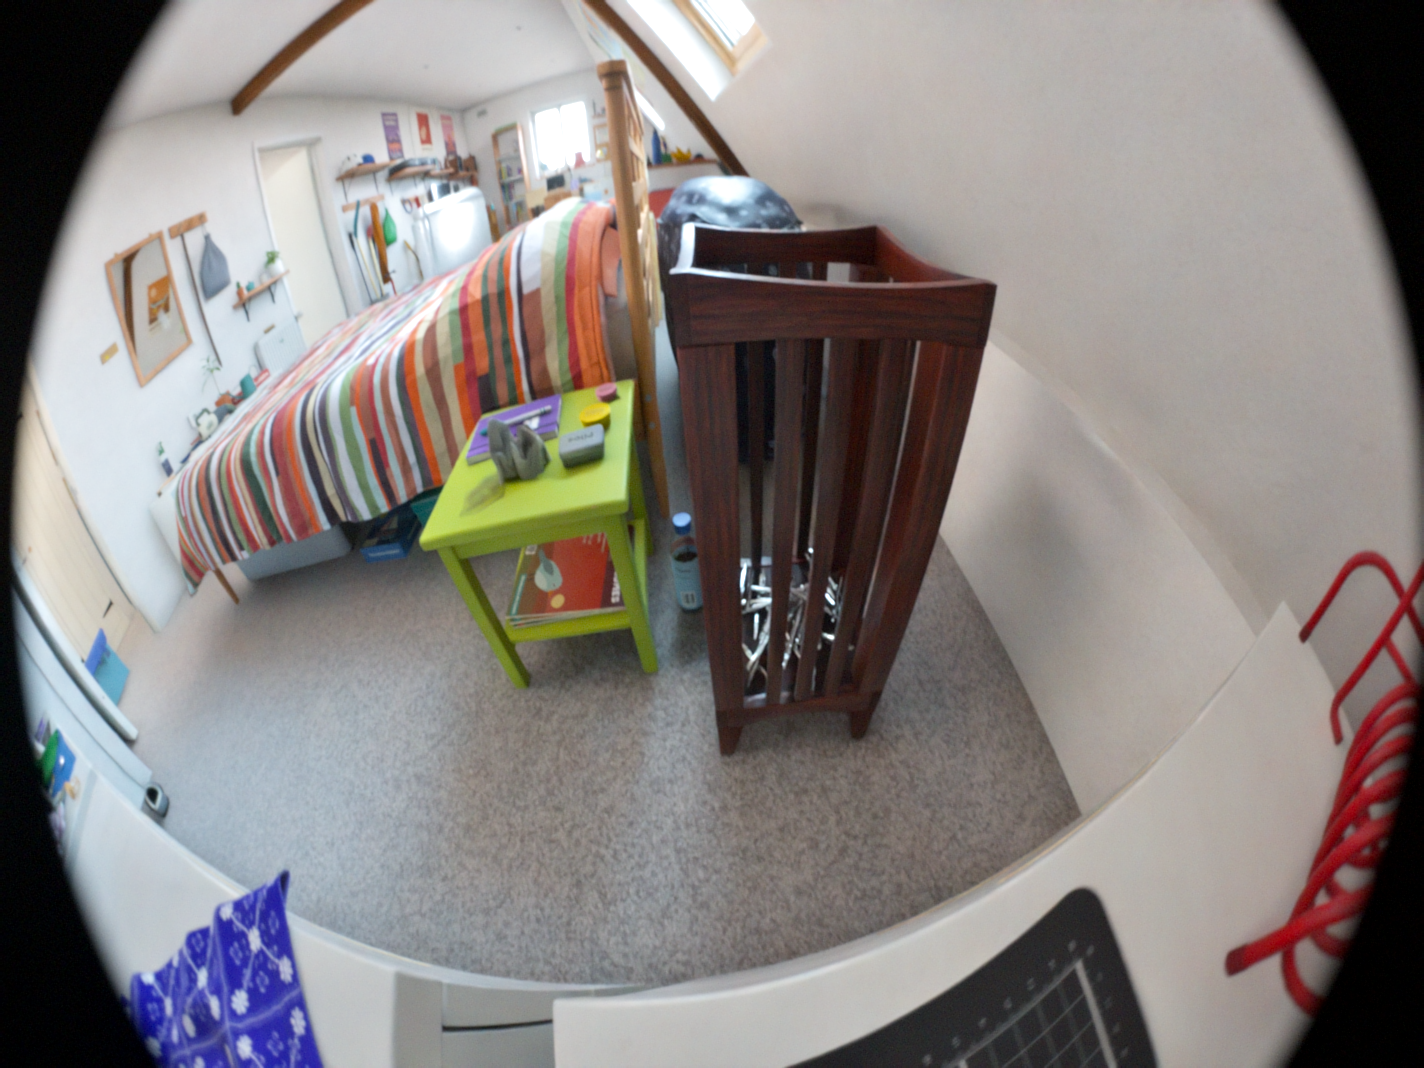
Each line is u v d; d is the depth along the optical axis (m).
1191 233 0.180
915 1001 0.081
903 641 0.827
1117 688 0.467
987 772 0.621
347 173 2.177
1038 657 0.673
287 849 0.482
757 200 0.823
